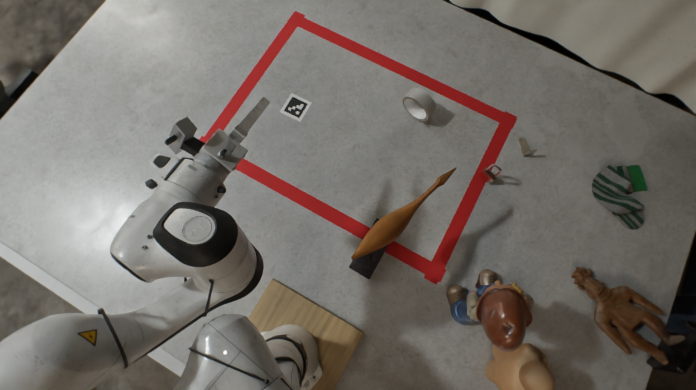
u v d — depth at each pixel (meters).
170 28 1.126
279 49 1.106
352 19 1.136
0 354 0.389
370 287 0.927
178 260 0.466
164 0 1.153
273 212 0.976
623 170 0.993
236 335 0.536
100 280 0.929
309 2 1.152
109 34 1.120
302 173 1.005
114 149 1.021
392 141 1.030
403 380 0.871
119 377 1.682
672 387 1.677
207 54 1.102
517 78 1.084
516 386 0.738
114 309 0.910
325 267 0.939
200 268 0.467
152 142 1.027
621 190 0.973
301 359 0.729
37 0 2.228
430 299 0.919
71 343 0.415
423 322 0.905
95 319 0.465
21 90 2.044
